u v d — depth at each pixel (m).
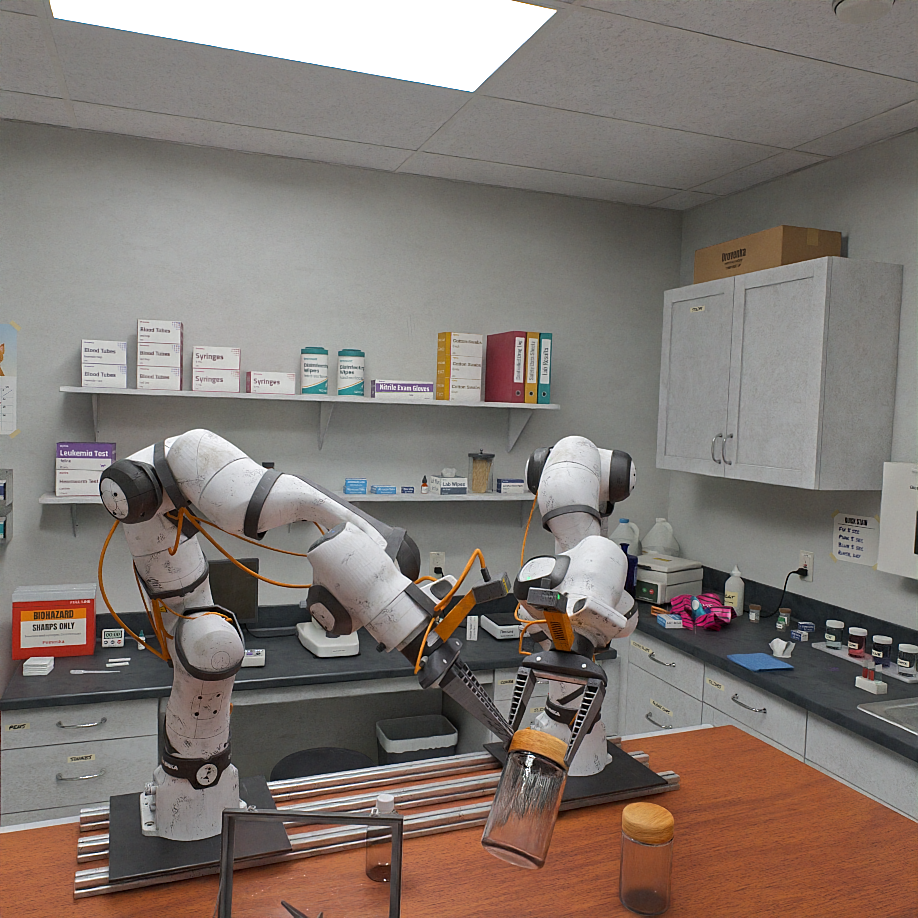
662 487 3.933
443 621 1.070
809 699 2.261
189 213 3.121
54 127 2.945
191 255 3.133
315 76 2.417
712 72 2.296
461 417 3.555
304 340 3.301
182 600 1.435
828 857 1.493
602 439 3.803
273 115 2.756
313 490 1.238
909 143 2.711
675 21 2.007
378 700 3.487
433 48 2.197
